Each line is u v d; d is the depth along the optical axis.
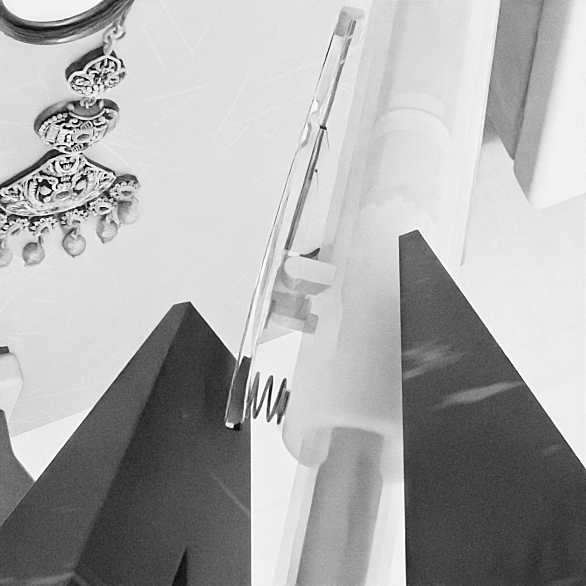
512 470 0.080
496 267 0.646
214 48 0.411
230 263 0.542
